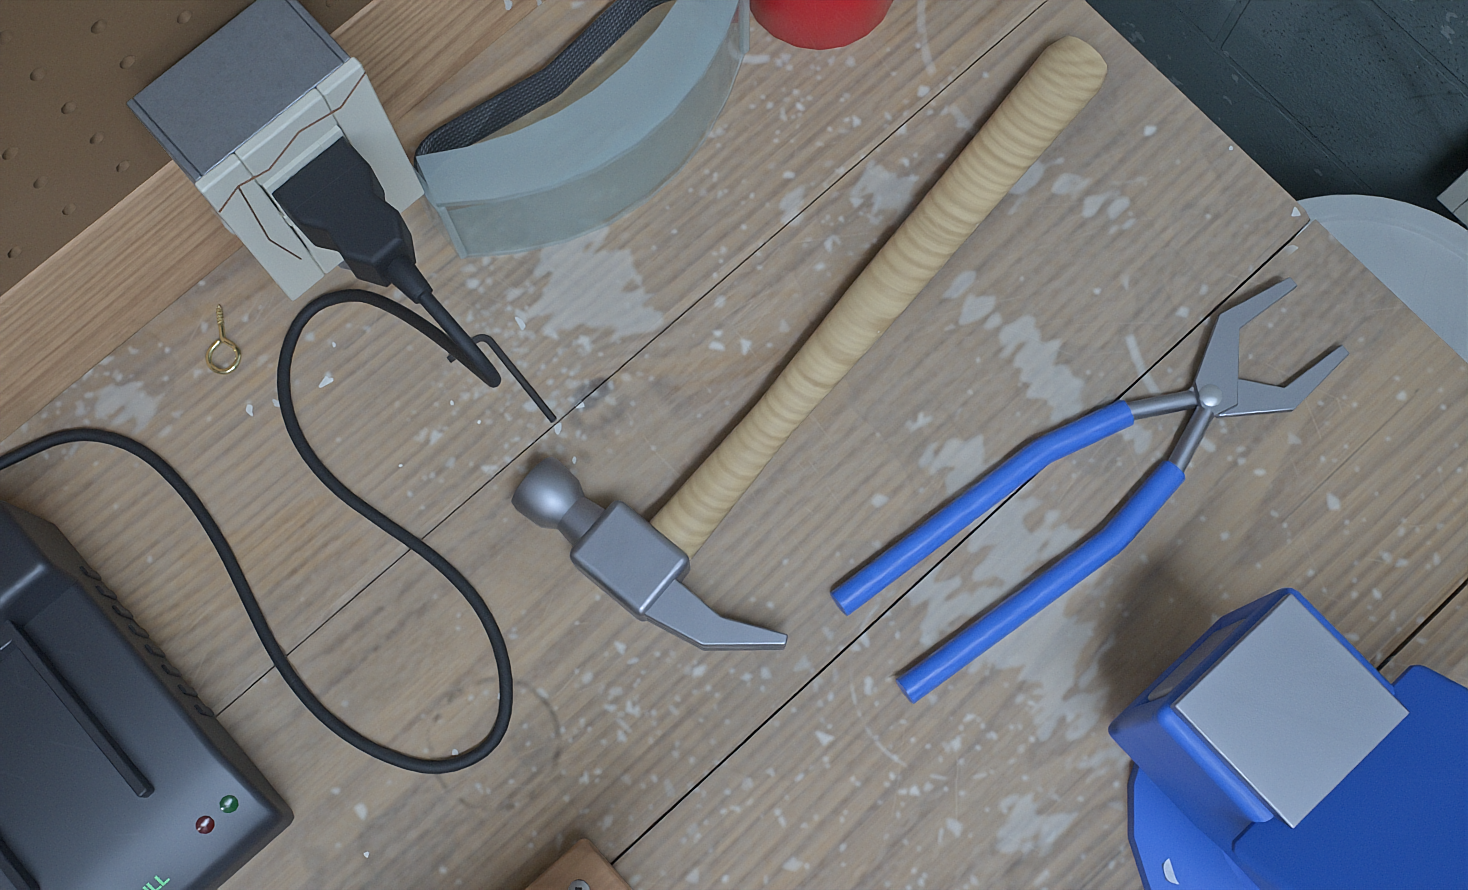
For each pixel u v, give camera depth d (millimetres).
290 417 711
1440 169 1375
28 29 524
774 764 683
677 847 676
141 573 703
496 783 682
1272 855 563
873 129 746
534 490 683
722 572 701
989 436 714
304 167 582
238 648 696
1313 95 1443
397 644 696
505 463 715
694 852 675
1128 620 695
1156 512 699
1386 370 719
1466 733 558
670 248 734
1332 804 565
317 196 578
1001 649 693
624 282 731
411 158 745
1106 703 688
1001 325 725
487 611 694
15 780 640
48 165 585
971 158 718
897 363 722
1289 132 1513
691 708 689
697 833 677
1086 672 691
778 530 705
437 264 733
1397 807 552
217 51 565
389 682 692
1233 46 1488
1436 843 535
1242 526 704
